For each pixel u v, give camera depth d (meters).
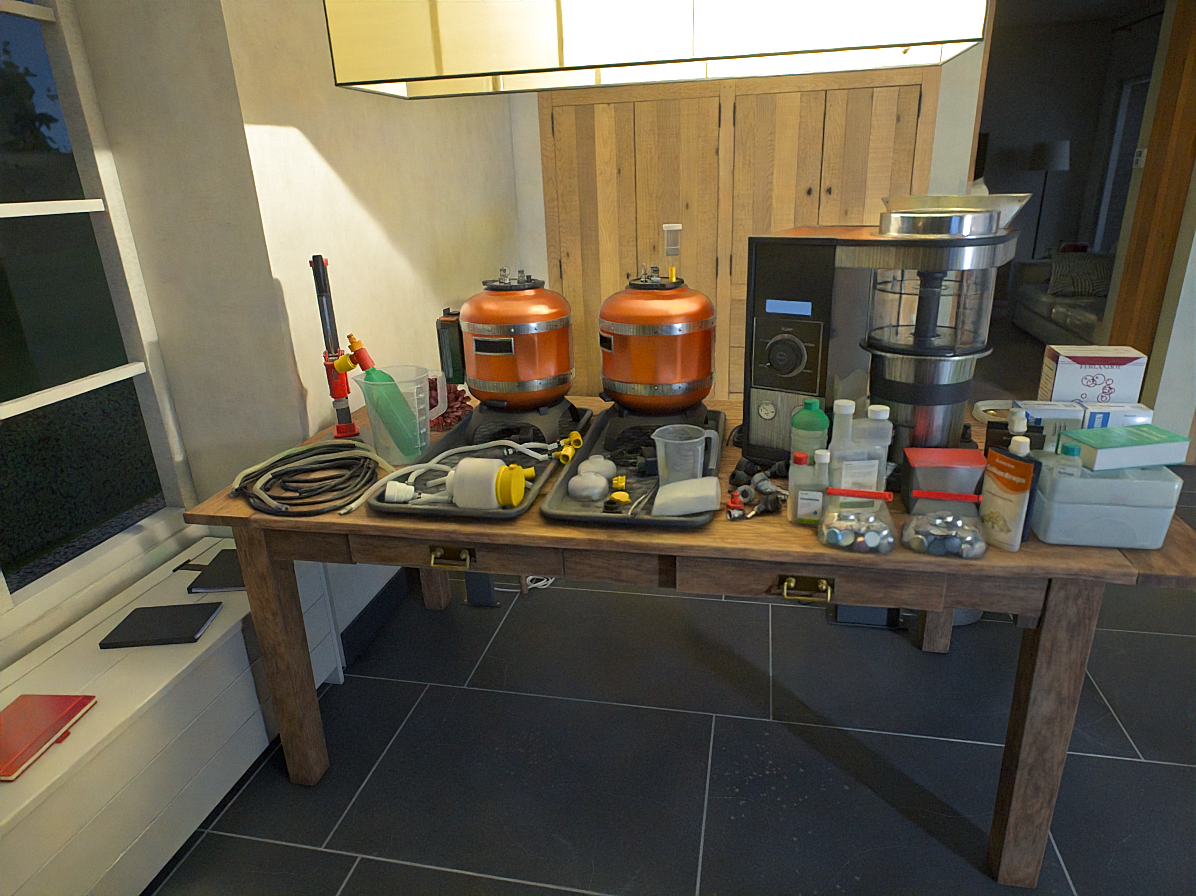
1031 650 1.394
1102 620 2.435
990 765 1.873
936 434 1.540
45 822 1.325
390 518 1.558
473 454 1.888
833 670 2.247
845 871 1.608
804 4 1.334
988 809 1.747
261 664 1.897
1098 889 1.546
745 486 1.543
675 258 3.757
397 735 2.055
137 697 1.527
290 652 1.758
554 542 1.459
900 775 1.853
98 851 1.436
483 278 3.397
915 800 1.779
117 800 1.475
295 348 2.041
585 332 3.988
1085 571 1.265
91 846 1.420
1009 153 7.847
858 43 1.338
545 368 1.857
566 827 1.744
